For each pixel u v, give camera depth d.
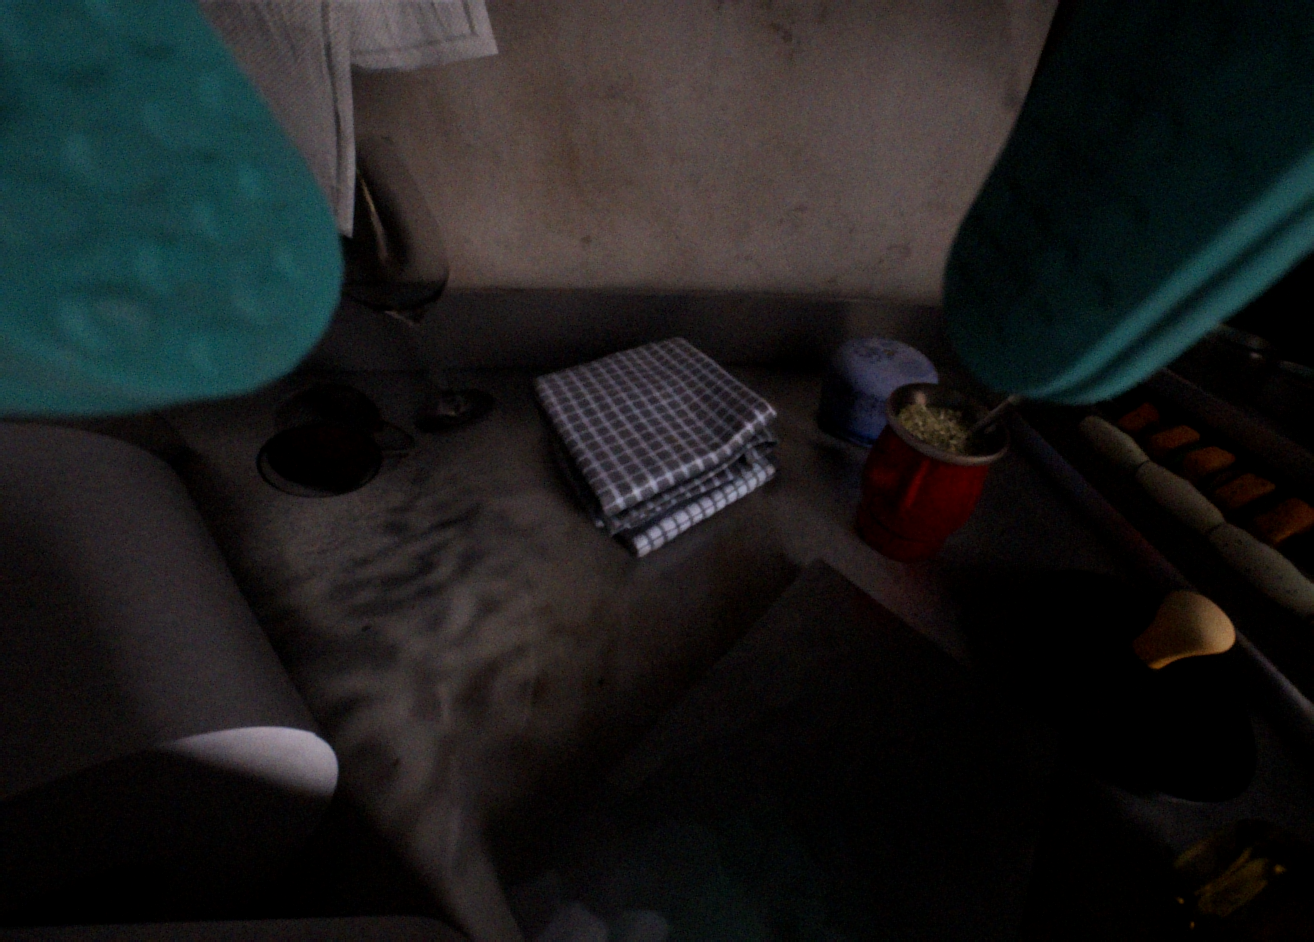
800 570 0.280
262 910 0.127
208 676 0.115
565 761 0.177
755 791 0.163
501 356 0.425
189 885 0.107
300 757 0.125
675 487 0.268
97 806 0.086
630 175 0.366
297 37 0.154
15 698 0.086
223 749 0.105
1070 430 0.464
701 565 0.273
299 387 0.365
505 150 0.331
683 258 0.424
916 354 0.397
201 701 0.107
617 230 0.393
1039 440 0.400
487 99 0.307
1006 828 0.160
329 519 0.258
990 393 0.468
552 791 0.168
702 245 0.421
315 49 0.159
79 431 0.172
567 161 0.347
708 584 0.262
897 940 0.132
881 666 0.213
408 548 0.251
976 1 0.335
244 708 0.113
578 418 0.281
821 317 0.484
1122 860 0.168
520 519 0.282
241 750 0.109
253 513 0.252
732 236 0.422
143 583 0.128
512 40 0.289
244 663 0.128
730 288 0.456
